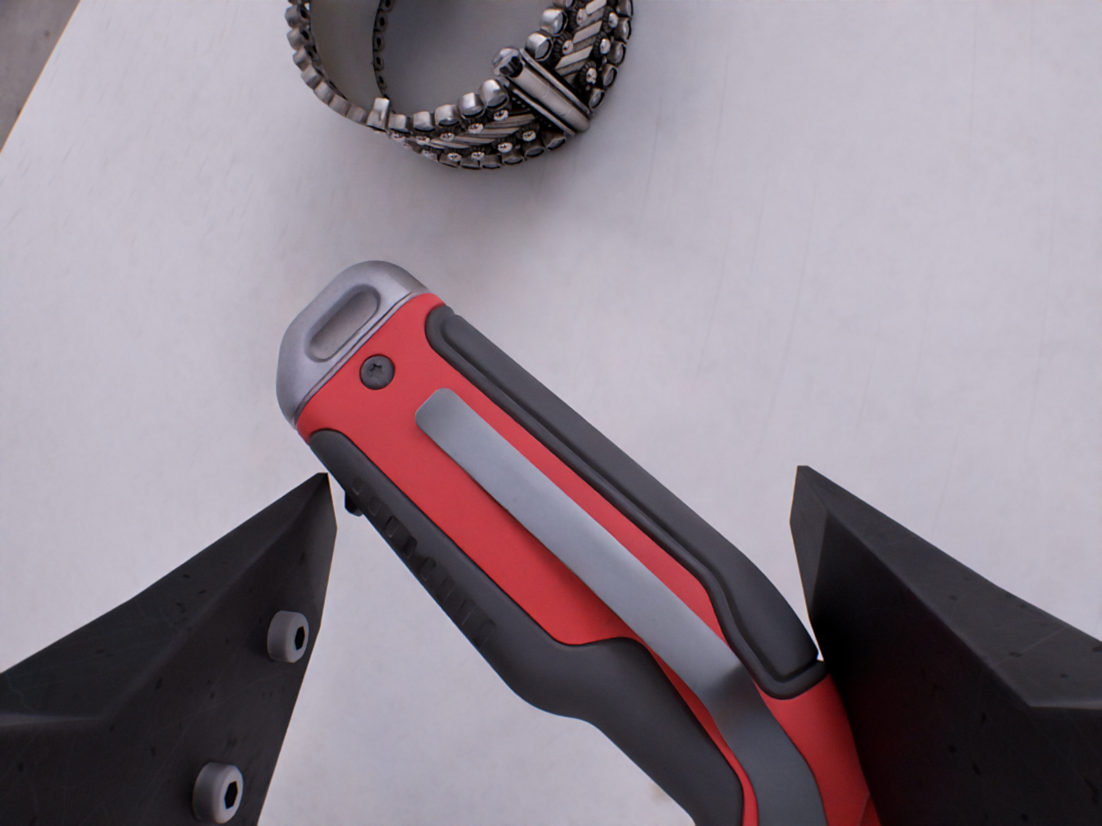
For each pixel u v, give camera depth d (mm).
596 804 184
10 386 260
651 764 107
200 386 228
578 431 118
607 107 185
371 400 122
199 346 229
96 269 245
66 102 253
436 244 201
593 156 186
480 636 113
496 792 193
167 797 81
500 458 116
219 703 91
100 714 72
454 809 197
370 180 208
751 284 173
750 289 173
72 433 248
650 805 179
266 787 103
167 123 235
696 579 111
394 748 203
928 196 160
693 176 178
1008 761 74
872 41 164
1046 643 79
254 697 99
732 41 175
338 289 128
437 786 199
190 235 231
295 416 125
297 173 217
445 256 200
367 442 120
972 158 157
